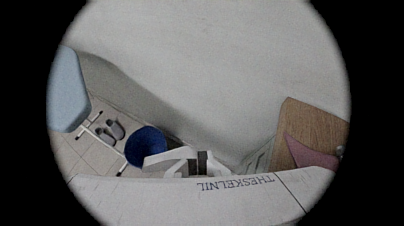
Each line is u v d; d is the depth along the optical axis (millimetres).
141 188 77
